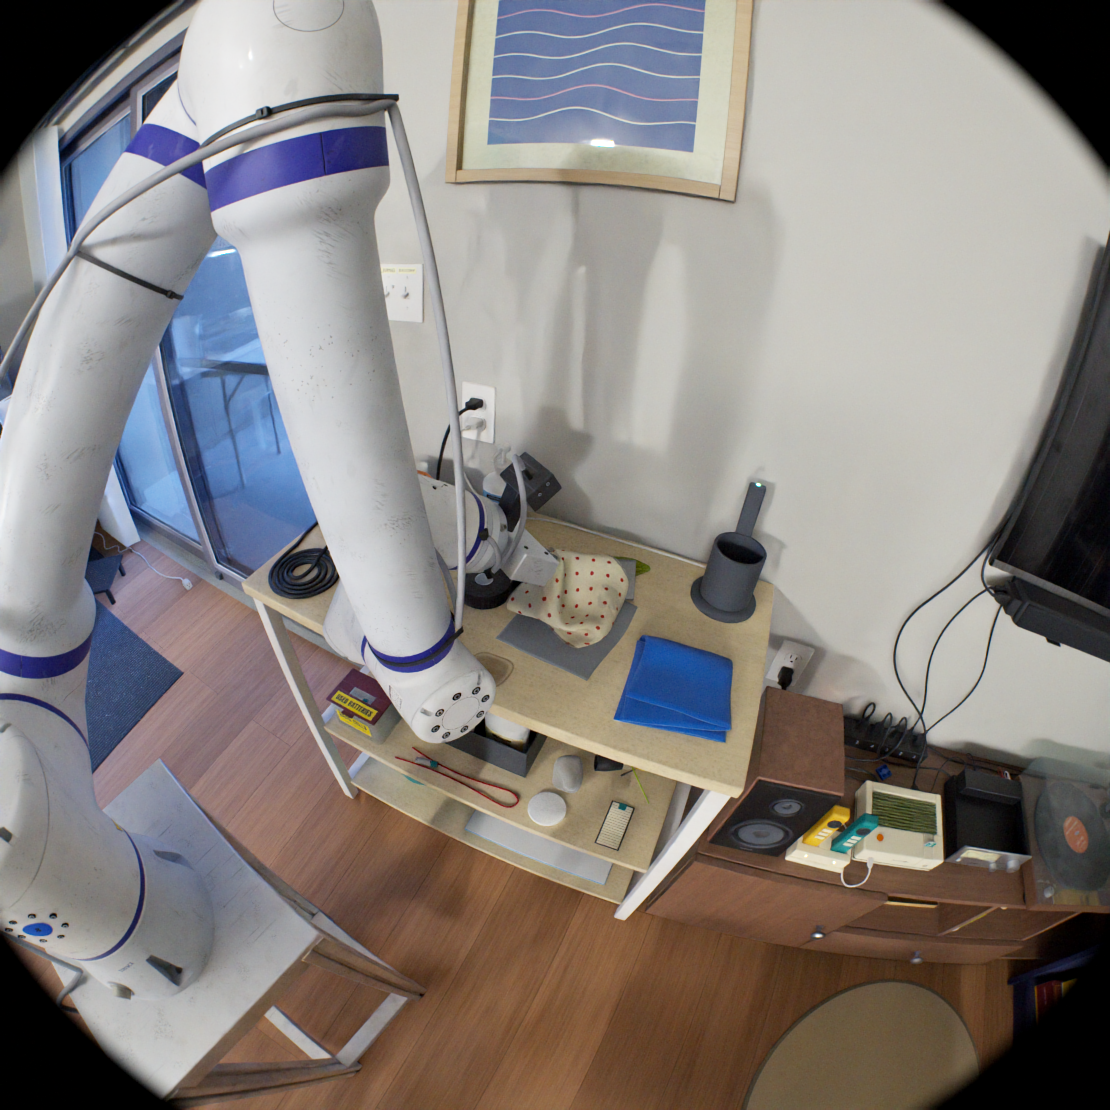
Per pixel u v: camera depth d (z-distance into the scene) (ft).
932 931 2.393
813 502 2.575
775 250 1.957
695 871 2.564
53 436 0.780
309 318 0.814
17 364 4.657
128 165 0.622
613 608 2.549
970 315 1.679
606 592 2.589
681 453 2.745
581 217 2.208
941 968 2.675
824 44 1.229
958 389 1.898
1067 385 1.400
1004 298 1.539
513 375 2.867
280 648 2.885
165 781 1.556
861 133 1.440
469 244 2.489
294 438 1.007
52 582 0.920
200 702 4.676
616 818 3.138
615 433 2.833
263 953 1.137
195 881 1.213
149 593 5.858
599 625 2.451
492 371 2.901
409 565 1.294
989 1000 2.239
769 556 2.863
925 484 2.230
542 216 2.269
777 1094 2.065
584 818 3.136
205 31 0.375
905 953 2.543
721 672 2.266
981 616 2.422
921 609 2.597
